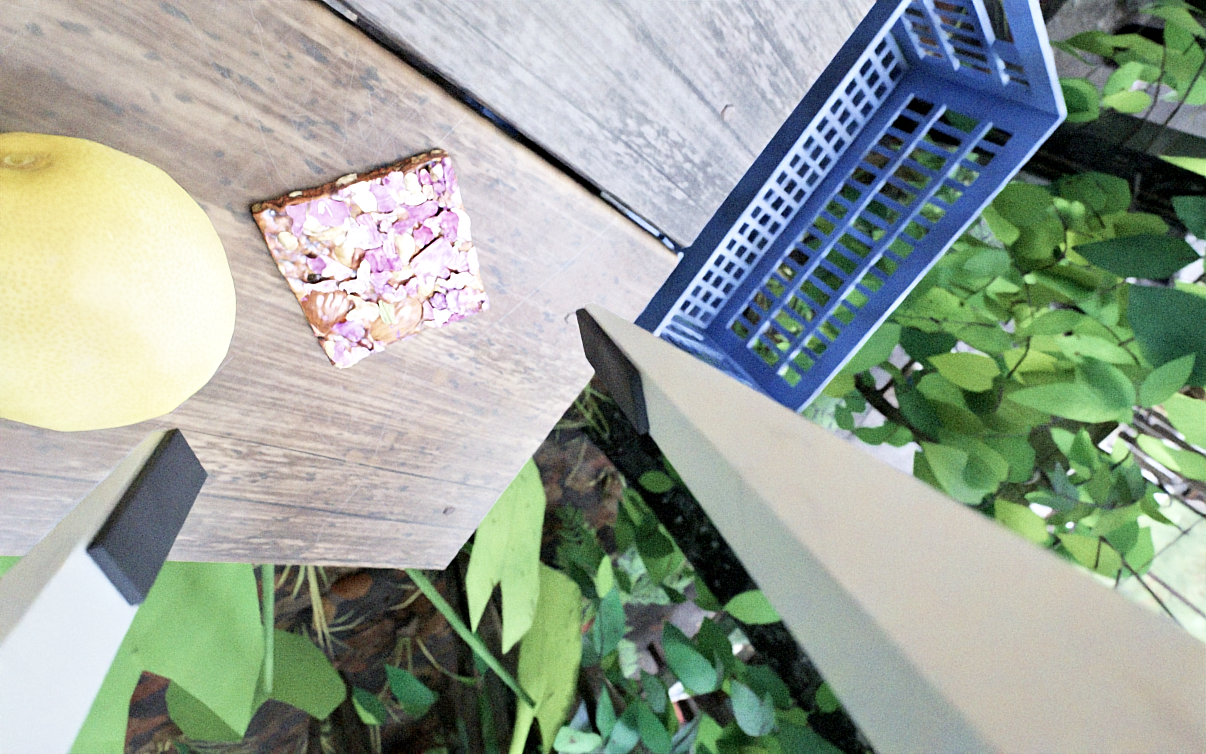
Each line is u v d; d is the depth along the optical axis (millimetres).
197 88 147
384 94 167
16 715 61
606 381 108
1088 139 1093
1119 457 1086
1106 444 4439
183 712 774
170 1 135
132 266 116
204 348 137
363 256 186
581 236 228
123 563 80
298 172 169
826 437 65
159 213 121
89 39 133
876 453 2798
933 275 1014
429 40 165
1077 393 874
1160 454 1040
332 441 232
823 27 222
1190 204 848
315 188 173
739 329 1293
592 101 198
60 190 109
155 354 125
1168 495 985
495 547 678
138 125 146
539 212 213
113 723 433
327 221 173
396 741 2301
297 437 224
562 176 211
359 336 201
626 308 263
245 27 144
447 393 245
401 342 219
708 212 252
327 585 1272
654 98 207
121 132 145
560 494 1787
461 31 167
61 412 124
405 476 263
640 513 1658
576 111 197
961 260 965
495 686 1088
